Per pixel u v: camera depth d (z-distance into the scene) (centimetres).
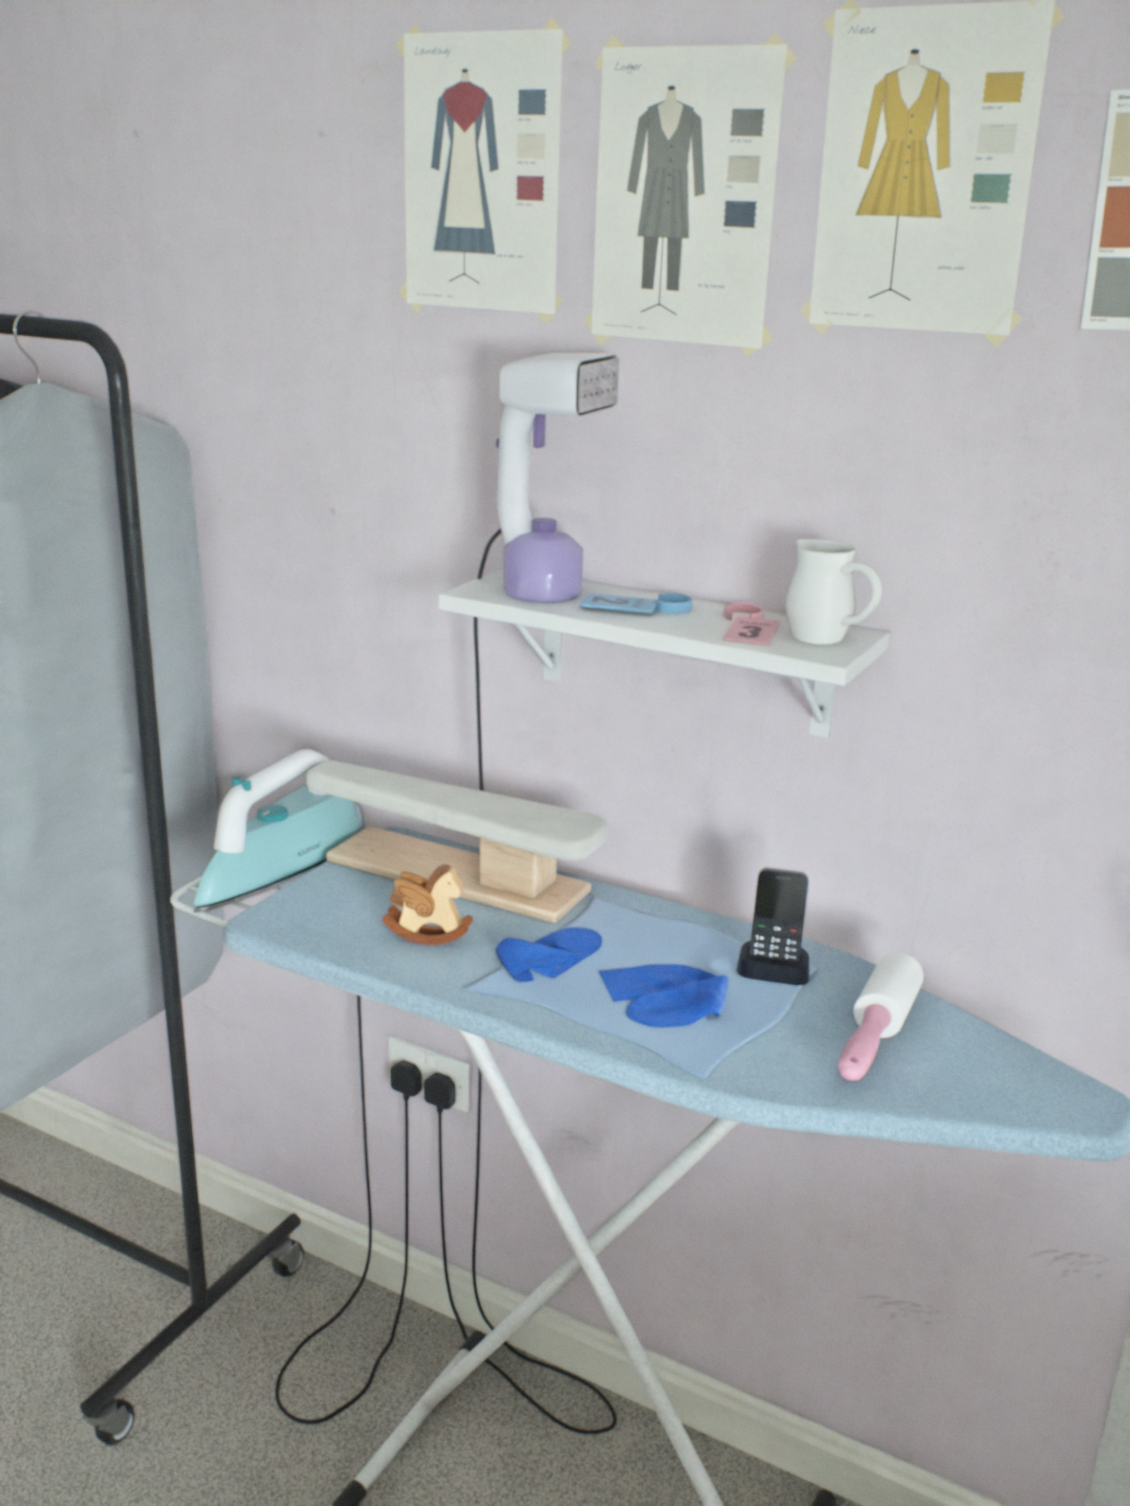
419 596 184.6
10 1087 186.9
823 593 145.6
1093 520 140.3
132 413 181.1
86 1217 245.1
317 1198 235.2
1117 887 151.0
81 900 189.5
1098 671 144.7
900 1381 186.8
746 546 159.6
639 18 146.6
